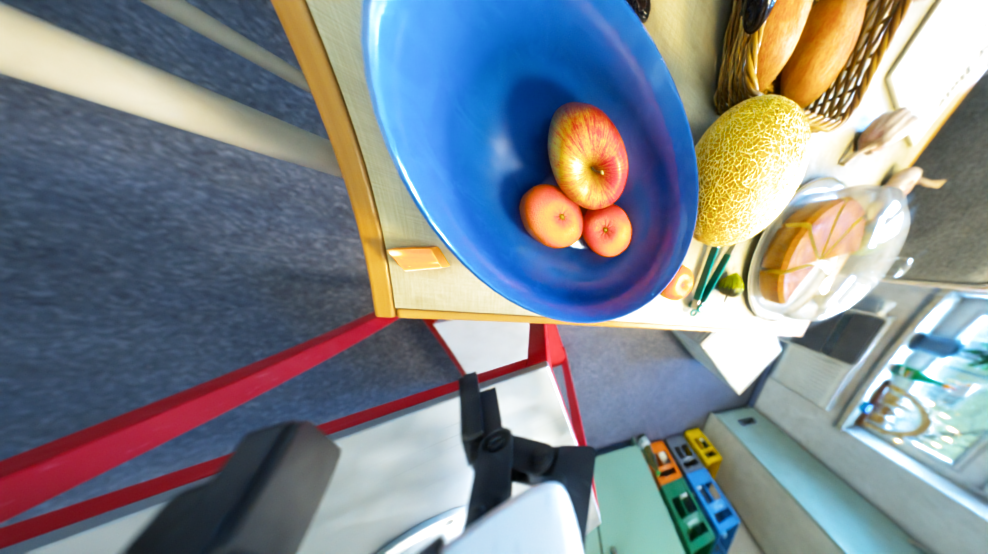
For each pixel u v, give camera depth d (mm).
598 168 196
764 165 209
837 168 443
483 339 712
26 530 216
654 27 242
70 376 677
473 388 114
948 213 557
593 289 270
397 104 134
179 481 225
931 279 565
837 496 1556
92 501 225
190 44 579
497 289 175
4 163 580
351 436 231
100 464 283
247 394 352
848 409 1655
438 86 152
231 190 633
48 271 623
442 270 233
